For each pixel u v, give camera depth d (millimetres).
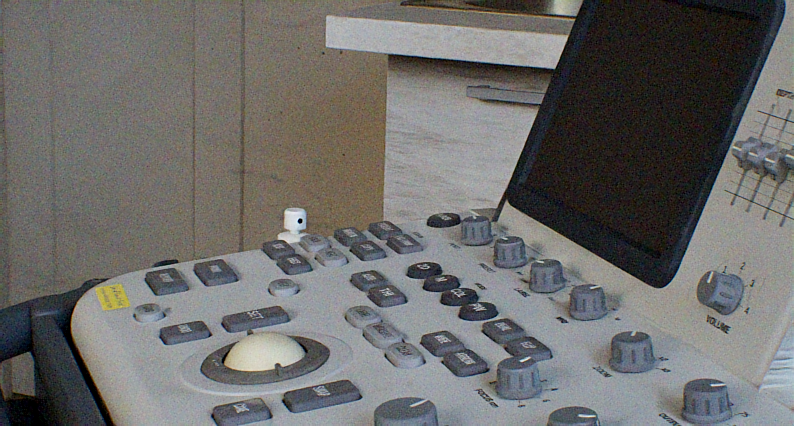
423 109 2020
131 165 2906
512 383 811
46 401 1008
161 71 2841
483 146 1997
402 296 970
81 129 2934
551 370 847
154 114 2865
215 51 2774
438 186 2033
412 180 2046
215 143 2810
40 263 3014
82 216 2971
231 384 865
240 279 1044
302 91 2737
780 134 851
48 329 1032
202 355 912
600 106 1026
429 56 1854
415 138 2032
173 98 2842
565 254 1010
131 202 2922
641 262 920
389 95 2035
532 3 2263
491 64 1971
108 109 2902
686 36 960
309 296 999
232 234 2834
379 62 2669
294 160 2770
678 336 874
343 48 1895
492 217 1112
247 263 1076
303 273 1044
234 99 2778
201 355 912
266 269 1060
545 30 1821
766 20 884
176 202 2883
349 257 1069
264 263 1073
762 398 789
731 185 874
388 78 2031
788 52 865
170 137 2861
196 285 1040
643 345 831
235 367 880
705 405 761
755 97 879
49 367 985
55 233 2999
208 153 2820
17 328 1056
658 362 845
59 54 2920
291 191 2784
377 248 1068
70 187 2969
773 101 863
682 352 856
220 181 2822
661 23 991
